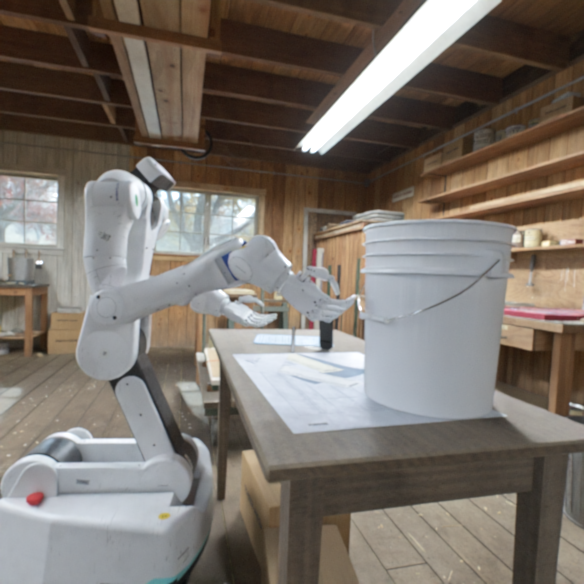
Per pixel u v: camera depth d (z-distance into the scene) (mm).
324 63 2939
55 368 3859
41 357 4300
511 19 2614
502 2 2461
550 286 2727
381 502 635
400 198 4838
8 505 1027
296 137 4777
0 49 2919
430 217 4257
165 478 1124
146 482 1119
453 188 3902
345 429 653
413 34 2023
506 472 697
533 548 715
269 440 597
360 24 2383
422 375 723
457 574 1354
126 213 913
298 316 5663
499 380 3027
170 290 878
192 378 3704
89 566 958
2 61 3443
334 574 1066
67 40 3027
